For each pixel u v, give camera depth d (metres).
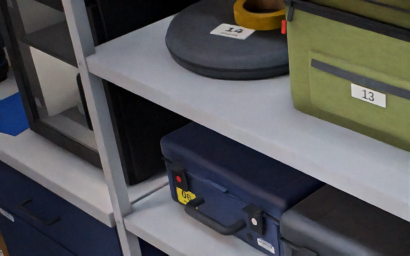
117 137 1.830
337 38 1.218
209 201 1.686
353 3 1.169
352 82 1.229
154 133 1.893
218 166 1.619
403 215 1.167
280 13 1.489
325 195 1.512
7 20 1.914
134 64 1.509
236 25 1.513
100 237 1.970
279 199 1.527
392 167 1.222
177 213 1.763
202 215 1.644
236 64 1.426
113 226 1.860
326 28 1.222
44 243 2.225
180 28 1.515
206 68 1.440
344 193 1.514
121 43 1.581
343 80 1.238
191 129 1.729
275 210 1.537
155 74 1.476
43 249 2.251
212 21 1.532
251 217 1.581
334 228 1.433
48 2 1.746
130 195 1.891
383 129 1.240
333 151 1.260
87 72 1.554
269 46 1.446
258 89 1.423
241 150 1.658
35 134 2.115
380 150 1.259
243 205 1.595
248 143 1.329
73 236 2.074
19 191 2.164
